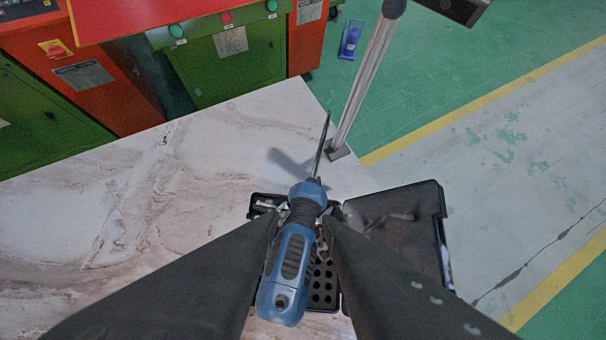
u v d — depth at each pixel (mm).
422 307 60
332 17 2029
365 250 99
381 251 99
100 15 721
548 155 1564
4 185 486
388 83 1757
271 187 519
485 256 1259
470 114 1676
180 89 1618
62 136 1111
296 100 627
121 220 471
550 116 1712
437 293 67
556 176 1498
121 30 699
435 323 54
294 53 1400
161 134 559
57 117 1024
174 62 1076
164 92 1599
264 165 541
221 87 1342
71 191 489
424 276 79
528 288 1203
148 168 521
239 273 72
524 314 1151
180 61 1087
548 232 1337
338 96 1675
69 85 939
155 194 497
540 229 1342
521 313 1152
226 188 512
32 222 459
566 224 1364
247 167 536
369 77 341
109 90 1037
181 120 579
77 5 735
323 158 558
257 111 605
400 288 69
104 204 482
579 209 1409
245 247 92
